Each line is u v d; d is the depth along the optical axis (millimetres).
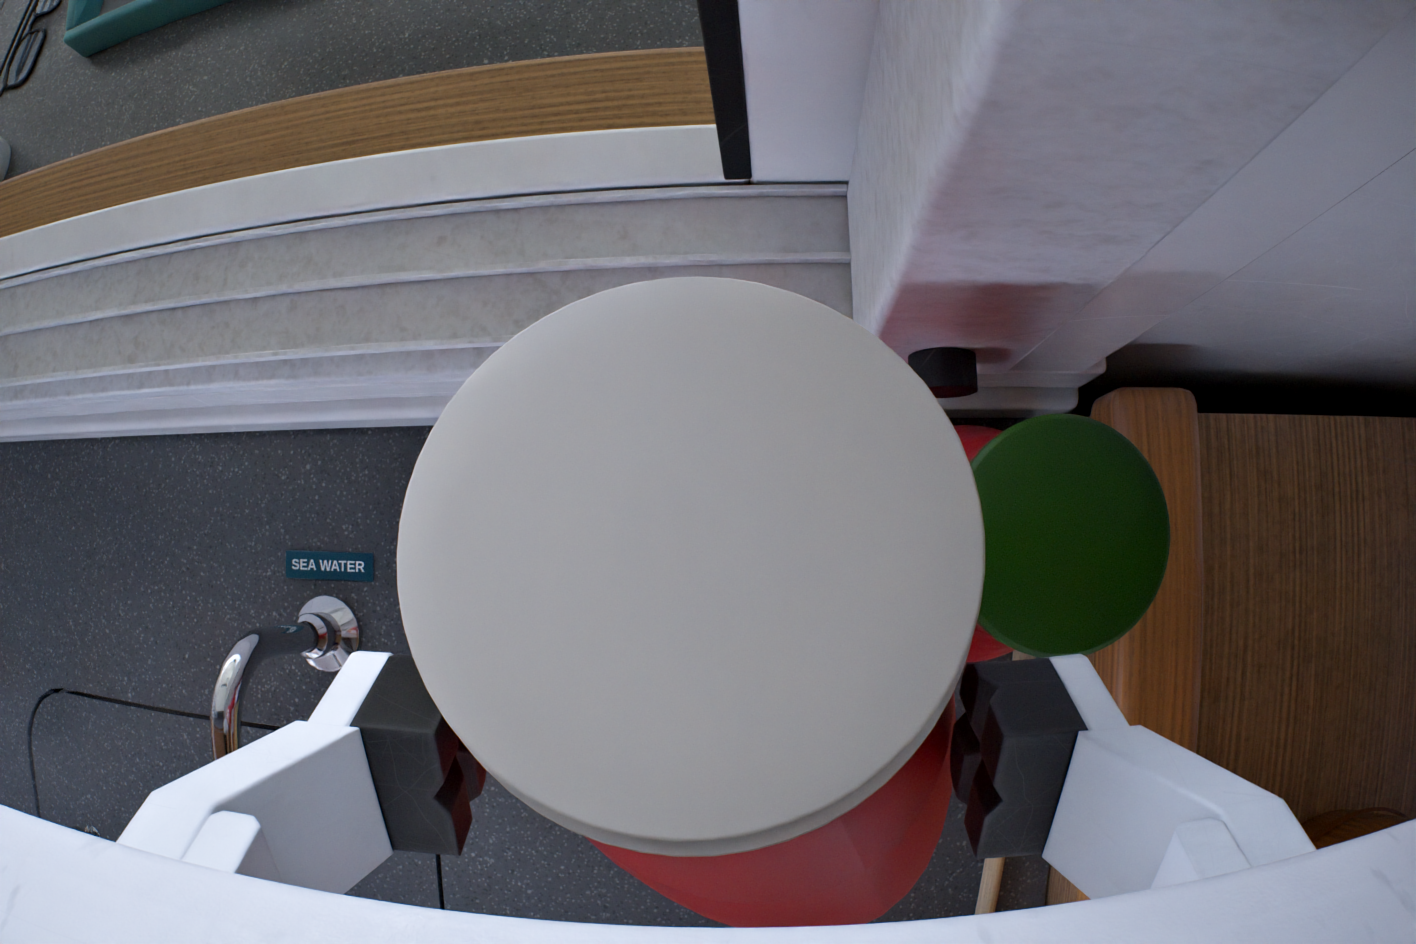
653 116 348
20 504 437
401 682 93
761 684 70
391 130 358
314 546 415
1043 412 359
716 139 313
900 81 171
